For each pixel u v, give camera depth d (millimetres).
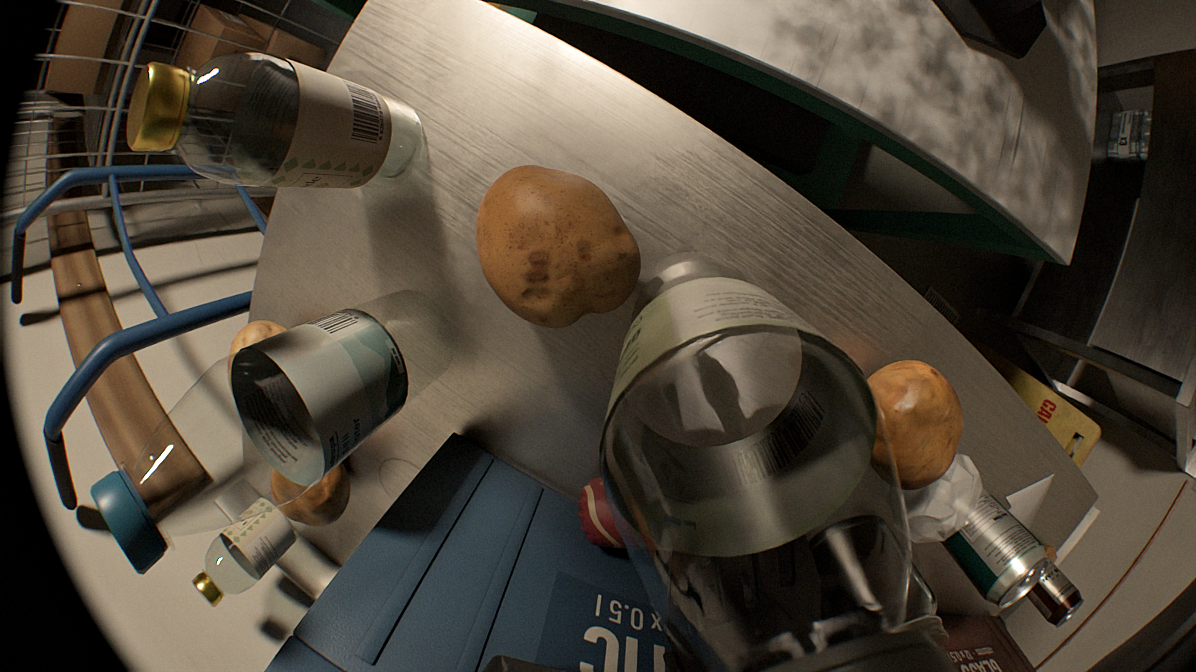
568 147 215
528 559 181
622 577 205
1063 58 242
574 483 252
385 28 197
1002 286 1139
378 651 82
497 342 234
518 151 215
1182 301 364
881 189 1082
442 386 239
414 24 198
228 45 472
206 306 243
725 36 250
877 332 236
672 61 787
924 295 1135
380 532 137
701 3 245
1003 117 256
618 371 102
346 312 161
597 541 198
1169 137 447
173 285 347
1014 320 955
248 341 180
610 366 237
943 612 306
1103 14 821
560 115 212
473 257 225
